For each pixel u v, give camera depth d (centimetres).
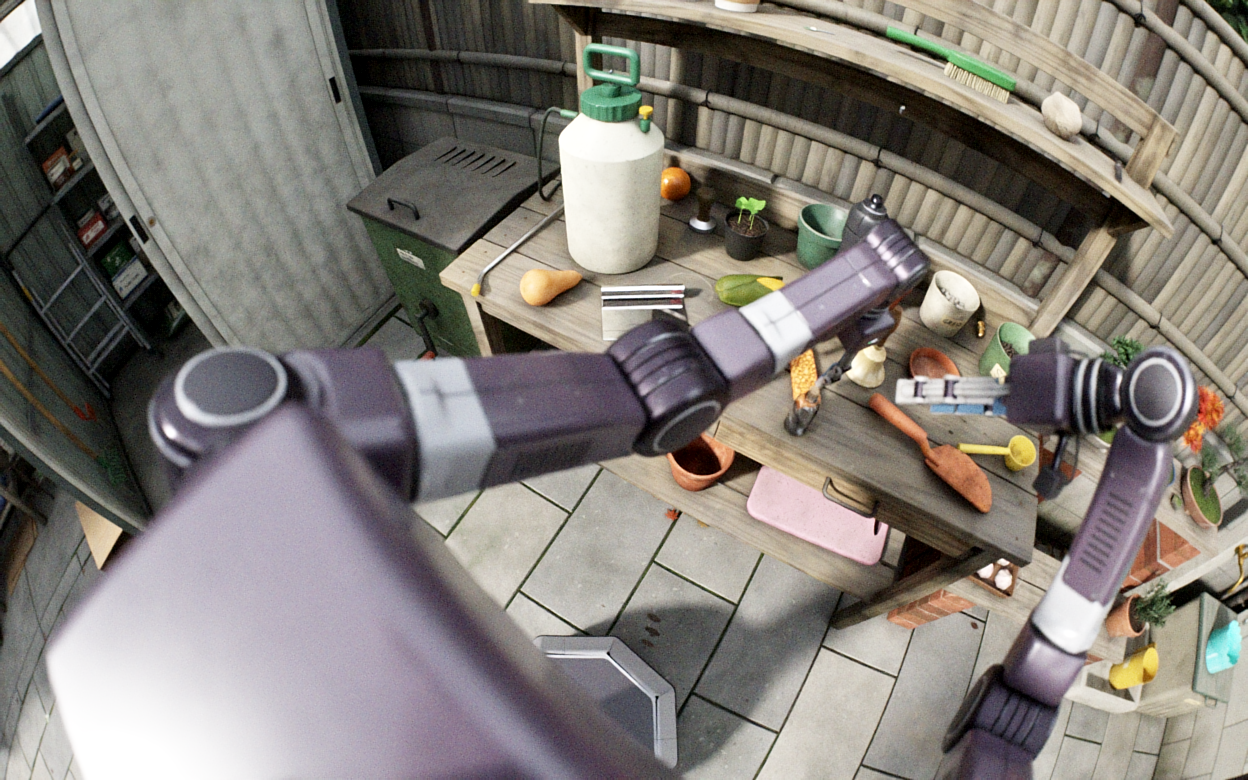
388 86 166.9
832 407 76.0
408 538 12.4
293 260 152.9
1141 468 20.4
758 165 118.4
